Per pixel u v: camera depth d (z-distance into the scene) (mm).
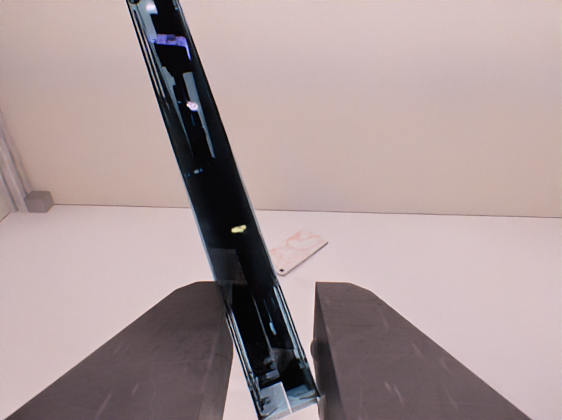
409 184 799
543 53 654
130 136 757
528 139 739
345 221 809
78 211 826
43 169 802
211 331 86
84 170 801
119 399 66
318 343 101
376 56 665
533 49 651
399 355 79
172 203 840
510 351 539
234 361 520
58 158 787
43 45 669
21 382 488
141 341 82
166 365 74
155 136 756
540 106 703
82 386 69
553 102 699
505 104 703
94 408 64
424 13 626
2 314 582
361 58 667
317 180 799
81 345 537
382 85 691
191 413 63
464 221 815
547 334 565
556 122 719
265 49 663
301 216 822
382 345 82
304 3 623
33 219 797
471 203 820
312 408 466
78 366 74
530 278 668
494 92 692
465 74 677
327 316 93
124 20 644
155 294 622
